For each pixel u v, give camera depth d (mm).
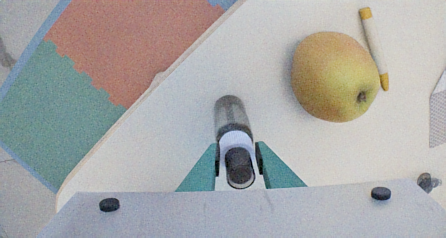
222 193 99
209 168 179
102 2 717
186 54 277
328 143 313
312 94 240
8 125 819
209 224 82
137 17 736
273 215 85
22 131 828
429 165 333
